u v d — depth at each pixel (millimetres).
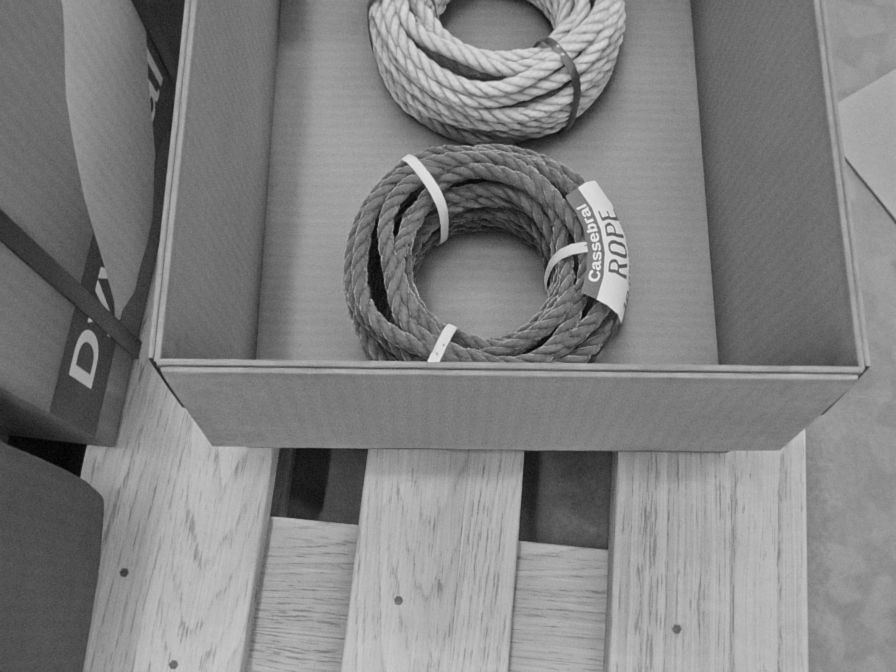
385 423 458
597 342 542
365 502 585
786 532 581
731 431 465
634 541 579
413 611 567
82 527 538
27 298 456
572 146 653
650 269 626
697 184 645
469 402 431
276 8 666
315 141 653
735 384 408
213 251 490
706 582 572
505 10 685
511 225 596
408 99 618
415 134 655
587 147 652
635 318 616
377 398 427
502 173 558
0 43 405
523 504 728
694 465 593
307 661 579
